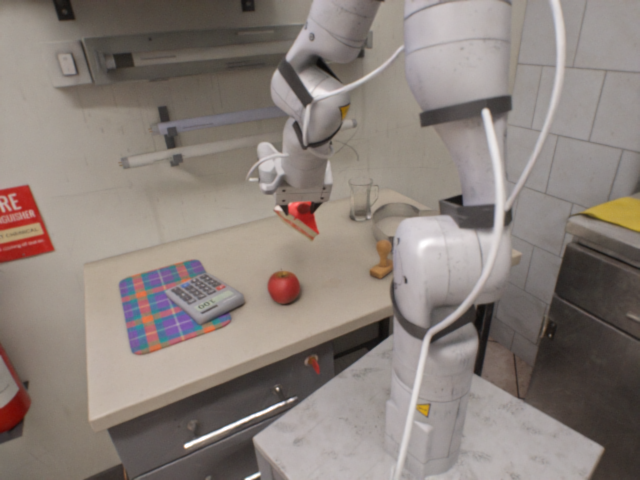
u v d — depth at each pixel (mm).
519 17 1314
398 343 451
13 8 752
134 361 685
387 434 527
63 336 1043
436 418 463
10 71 786
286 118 1087
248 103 1025
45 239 930
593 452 528
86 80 820
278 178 656
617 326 827
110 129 907
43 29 784
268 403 767
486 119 329
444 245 375
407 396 467
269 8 958
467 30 329
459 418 476
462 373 437
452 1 328
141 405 615
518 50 1368
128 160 885
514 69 1394
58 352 1053
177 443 702
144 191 994
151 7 851
